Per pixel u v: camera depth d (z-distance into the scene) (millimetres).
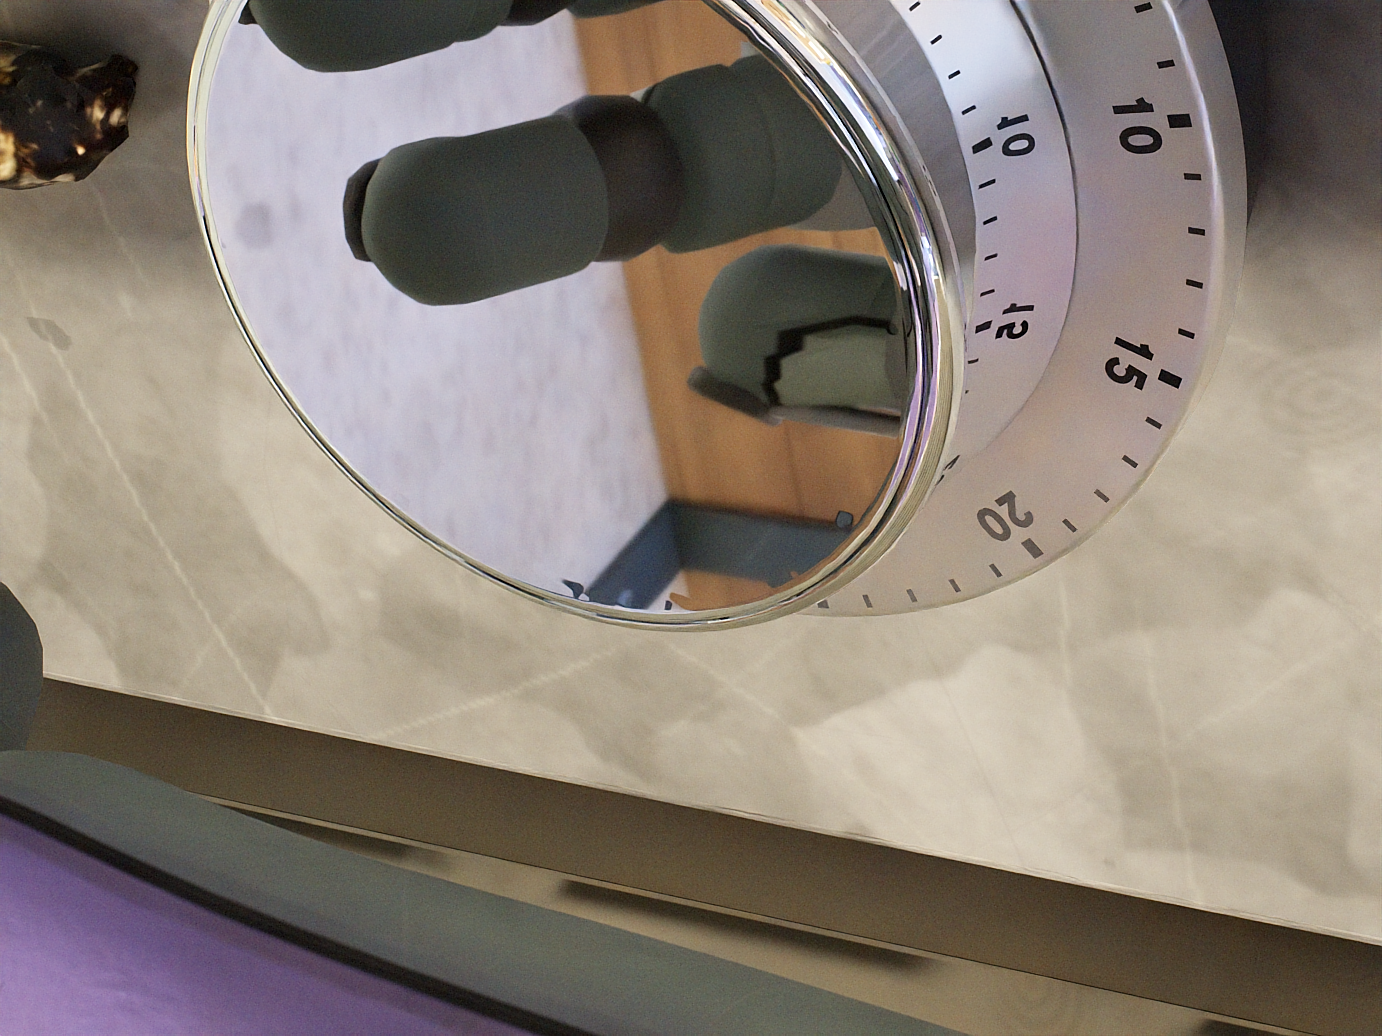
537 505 202
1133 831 250
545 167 187
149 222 266
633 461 196
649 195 185
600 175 186
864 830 264
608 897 289
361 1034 78
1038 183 190
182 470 280
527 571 206
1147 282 195
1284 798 241
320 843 89
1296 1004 268
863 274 180
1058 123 191
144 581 291
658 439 194
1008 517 210
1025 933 281
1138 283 196
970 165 183
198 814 87
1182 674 240
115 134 254
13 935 80
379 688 283
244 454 276
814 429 188
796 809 267
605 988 81
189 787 319
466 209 192
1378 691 232
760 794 268
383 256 197
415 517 208
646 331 190
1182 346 197
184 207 263
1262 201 215
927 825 260
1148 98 188
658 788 273
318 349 204
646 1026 79
